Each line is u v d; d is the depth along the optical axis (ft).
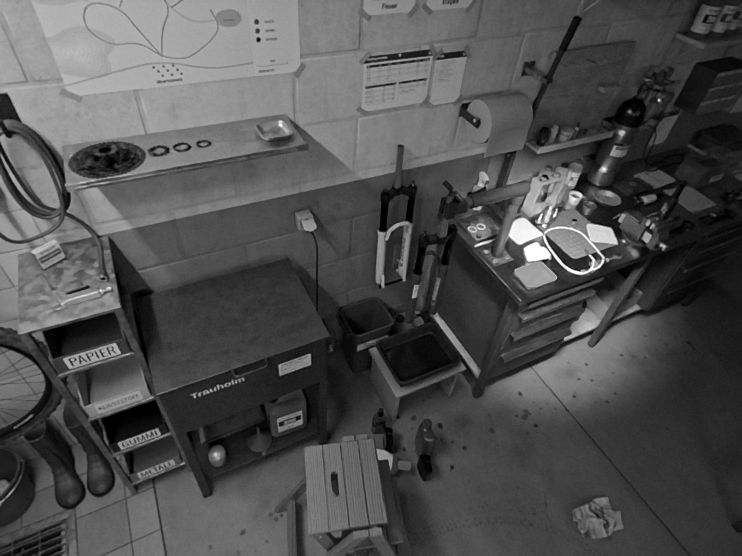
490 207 8.340
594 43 7.303
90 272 5.265
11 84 4.375
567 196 8.825
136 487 7.482
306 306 6.395
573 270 7.396
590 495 7.949
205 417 6.041
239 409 6.270
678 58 8.462
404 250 7.933
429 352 8.494
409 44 5.899
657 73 7.875
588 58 7.265
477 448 8.360
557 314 8.153
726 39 7.891
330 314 8.737
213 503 7.399
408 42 5.869
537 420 8.840
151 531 7.072
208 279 6.601
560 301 7.735
